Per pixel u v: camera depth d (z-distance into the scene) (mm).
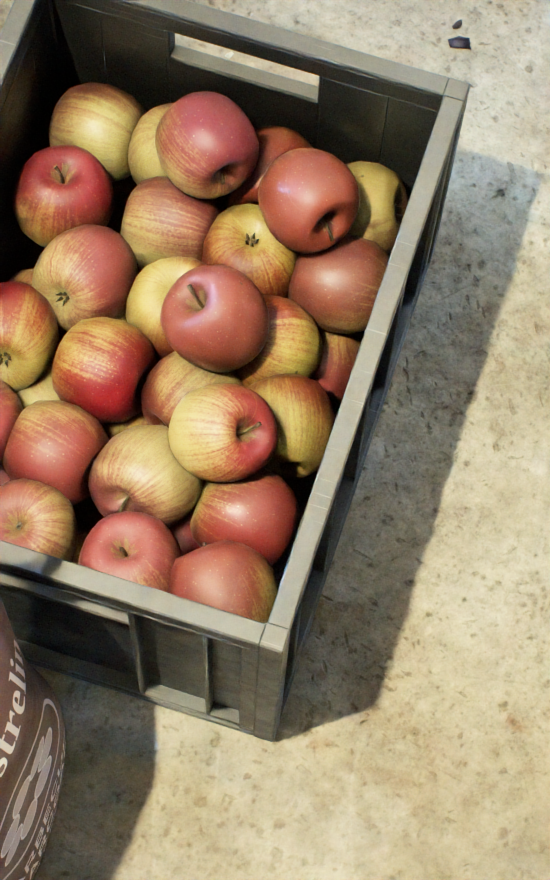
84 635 1289
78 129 1333
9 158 1322
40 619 1286
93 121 1332
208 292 1236
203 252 1323
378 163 1344
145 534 1239
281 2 1555
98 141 1334
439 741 1368
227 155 1268
